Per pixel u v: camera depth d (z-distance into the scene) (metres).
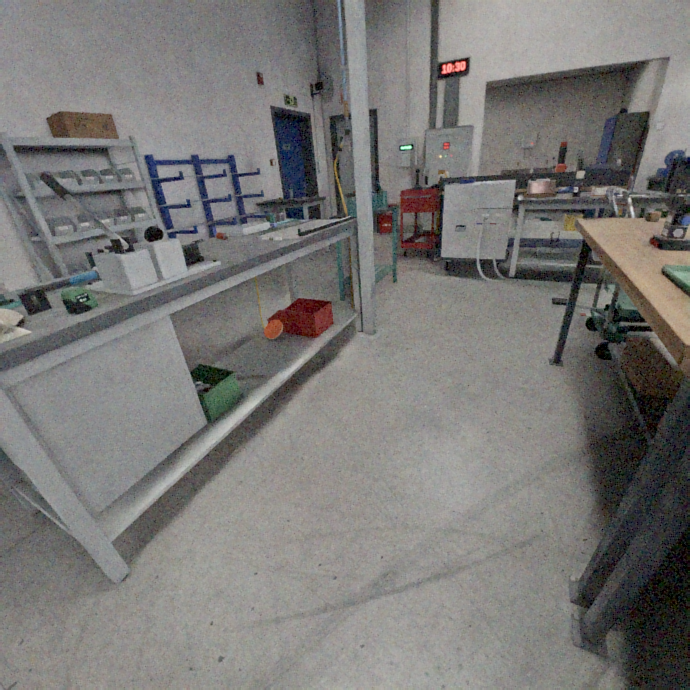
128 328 0.959
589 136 7.201
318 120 6.088
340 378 2.032
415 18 4.911
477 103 5.077
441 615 0.907
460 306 2.918
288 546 1.120
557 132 7.419
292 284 2.669
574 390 1.751
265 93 4.783
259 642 0.881
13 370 0.730
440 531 1.127
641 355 1.414
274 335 2.157
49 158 2.680
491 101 7.692
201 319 3.112
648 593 0.901
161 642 0.891
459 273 3.810
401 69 5.302
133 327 0.972
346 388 1.933
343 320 2.379
